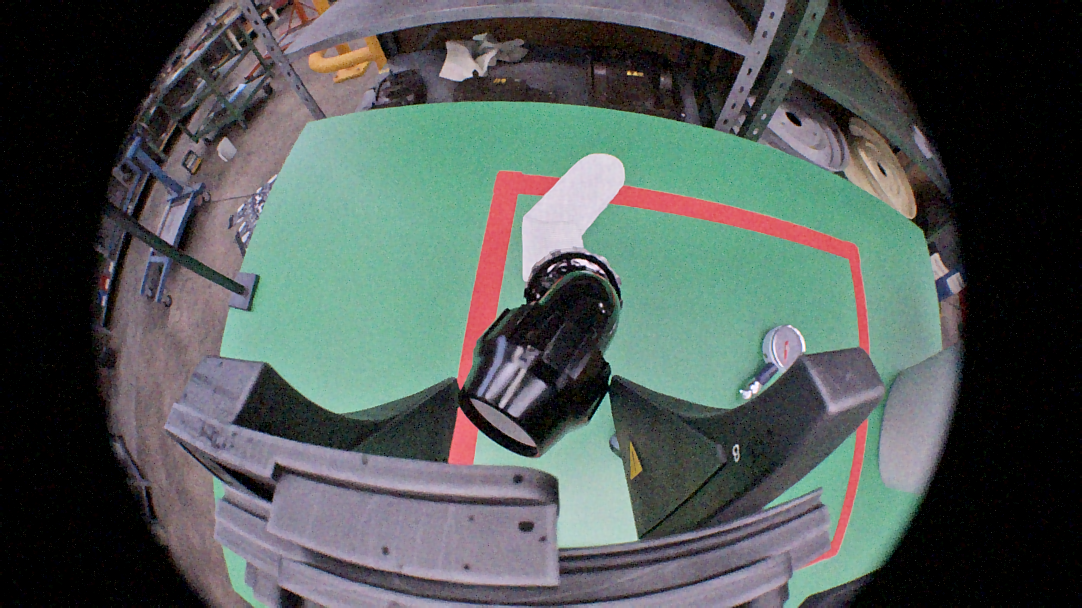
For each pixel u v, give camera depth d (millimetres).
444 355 384
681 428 76
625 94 774
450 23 825
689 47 756
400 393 375
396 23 445
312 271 428
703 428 67
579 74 816
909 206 562
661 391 357
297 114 1614
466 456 352
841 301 362
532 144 455
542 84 810
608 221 415
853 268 373
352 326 401
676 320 376
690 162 434
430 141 472
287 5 2954
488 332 146
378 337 395
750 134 573
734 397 347
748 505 56
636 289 389
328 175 475
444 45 921
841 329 352
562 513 329
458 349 385
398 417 85
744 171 426
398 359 386
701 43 742
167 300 1291
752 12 419
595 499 330
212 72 1131
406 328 395
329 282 420
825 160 622
